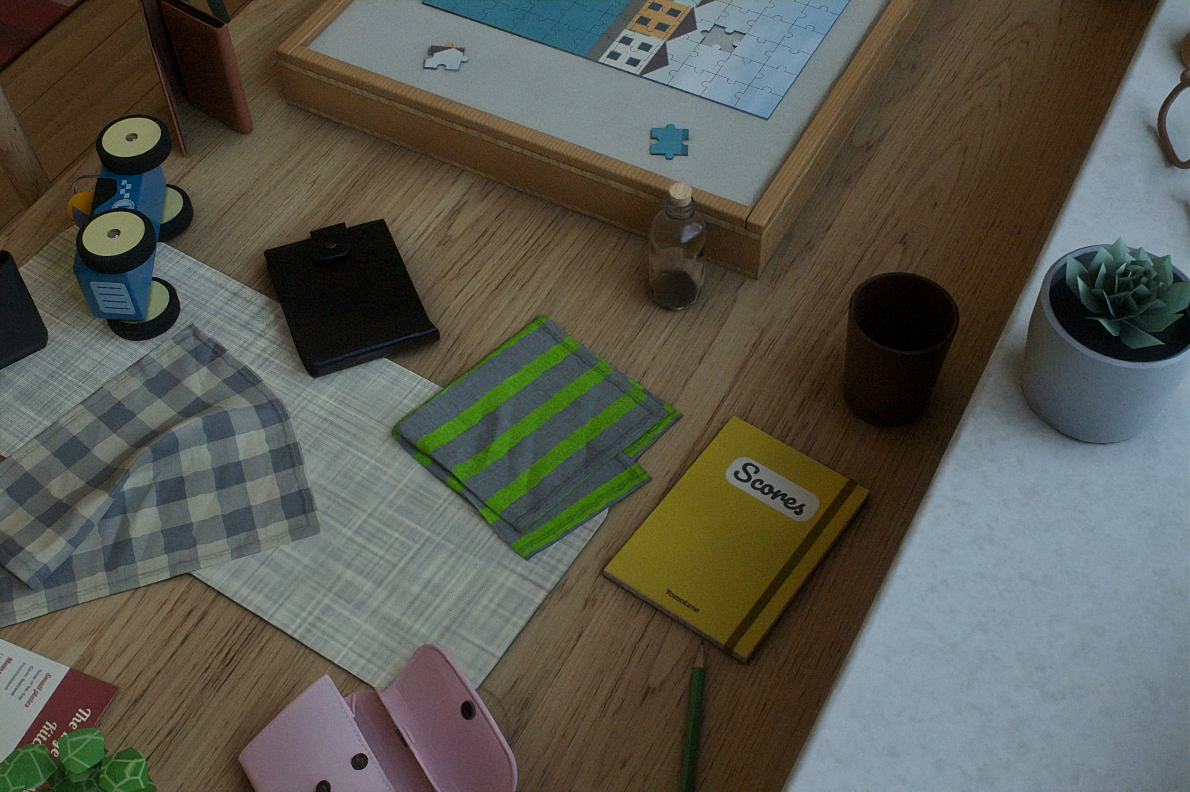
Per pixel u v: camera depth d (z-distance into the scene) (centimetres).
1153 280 69.3
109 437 98.0
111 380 101.0
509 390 99.7
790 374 101.0
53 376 101.5
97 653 88.4
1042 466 72.8
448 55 114.8
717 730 84.8
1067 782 62.6
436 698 83.8
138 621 89.7
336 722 80.0
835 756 63.6
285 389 100.5
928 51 122.0
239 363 101.8
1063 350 69.5
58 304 105.6
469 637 88.5
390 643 88.3
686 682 86.7
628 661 87.6
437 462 96.1
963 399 99.4
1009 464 72.9
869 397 95.9
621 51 114.8
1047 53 121.6
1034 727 64.2
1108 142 87.3
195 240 109.7
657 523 92.7
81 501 93.2
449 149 112.9
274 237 109.7
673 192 97.7
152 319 102.5
